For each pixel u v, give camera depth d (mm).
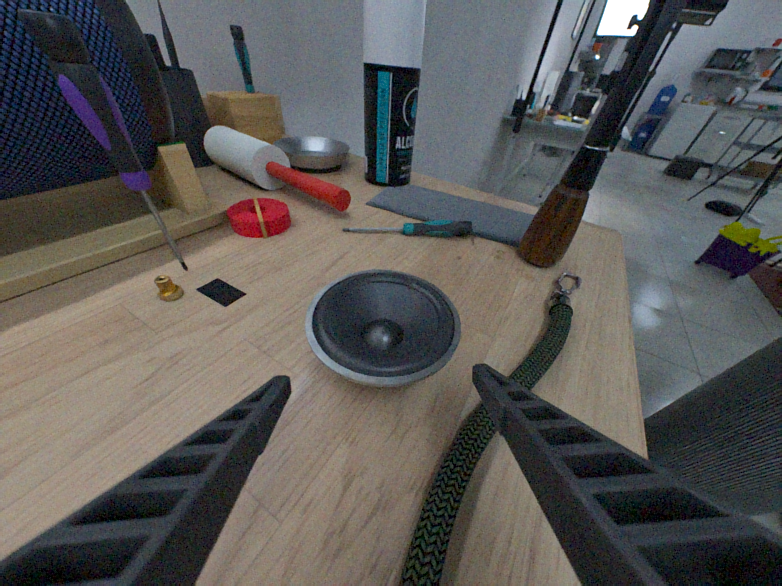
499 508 109
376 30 265
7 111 135
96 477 104
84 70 120
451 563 96
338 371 109
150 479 52
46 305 162
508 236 284
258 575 89
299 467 113
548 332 171
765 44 4226
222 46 414
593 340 186
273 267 210
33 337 145
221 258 212
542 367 150
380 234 266
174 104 301
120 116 137
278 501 104
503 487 115
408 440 125
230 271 201
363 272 160
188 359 145
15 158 147
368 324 147
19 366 133
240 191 306
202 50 396
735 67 4347
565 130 1814
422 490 111
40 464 106
